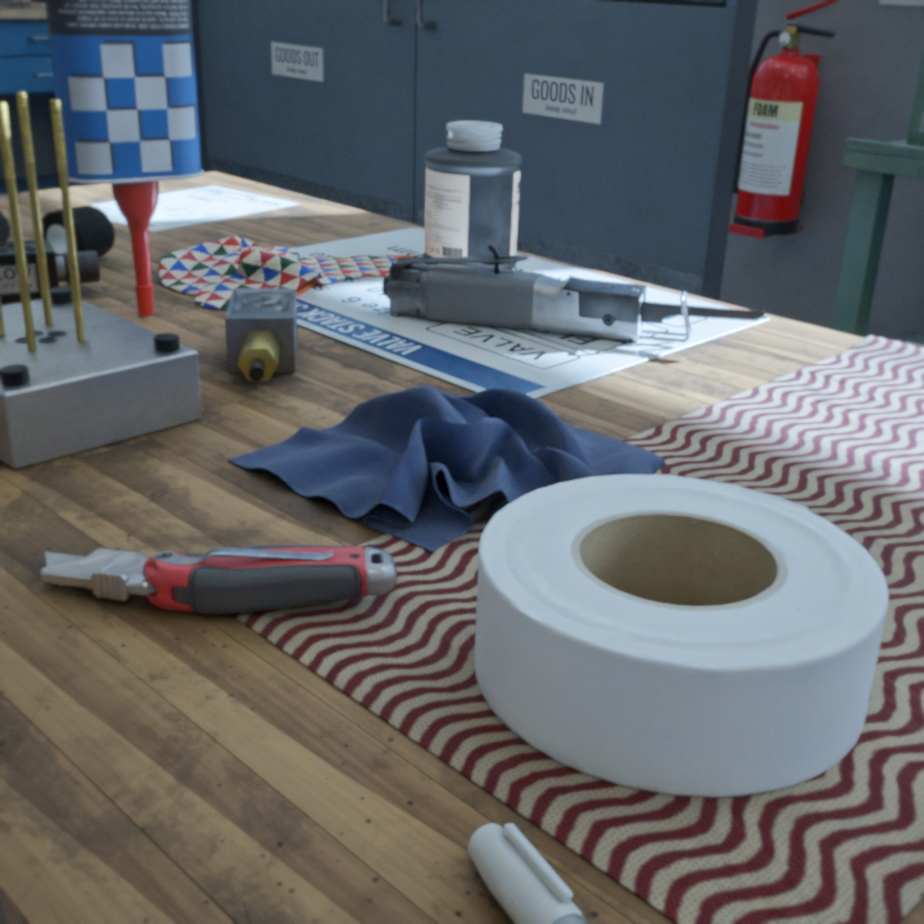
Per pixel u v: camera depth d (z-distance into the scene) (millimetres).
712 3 2968
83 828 385
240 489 628
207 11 4512
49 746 423
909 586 550
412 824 391
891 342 891
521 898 343
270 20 4250
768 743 400
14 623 498
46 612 507
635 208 3295
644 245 3305
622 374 822
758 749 400
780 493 642
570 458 627
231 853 376
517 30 3436
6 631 492
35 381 642
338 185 4216
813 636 404
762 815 399
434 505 612
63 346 699
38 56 4422
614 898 363
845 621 414
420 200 3924
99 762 416
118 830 384
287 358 797
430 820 393
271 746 426
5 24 4296
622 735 402
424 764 419
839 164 2691
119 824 387
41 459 650
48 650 480
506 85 3521
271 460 658
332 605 517
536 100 3449
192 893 360
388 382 792
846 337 920
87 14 798
